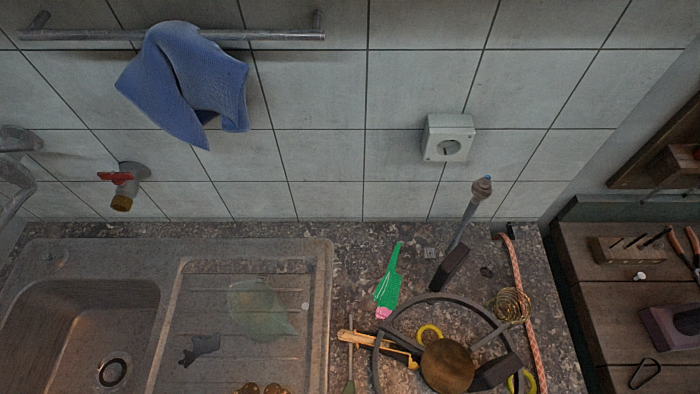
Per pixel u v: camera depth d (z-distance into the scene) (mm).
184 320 754
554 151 651
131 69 443
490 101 552
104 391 830
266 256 823
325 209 823
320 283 789
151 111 455
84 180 730
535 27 451
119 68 504
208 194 772
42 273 798
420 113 573
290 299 777
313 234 855
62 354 874
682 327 663
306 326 747
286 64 497
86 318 919
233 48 477
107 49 479
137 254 827
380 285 771
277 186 746
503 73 509
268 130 607
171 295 776
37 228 866
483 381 581
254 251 830
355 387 683
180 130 465
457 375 614
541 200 790
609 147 654
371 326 743
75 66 501
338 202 798
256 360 713
